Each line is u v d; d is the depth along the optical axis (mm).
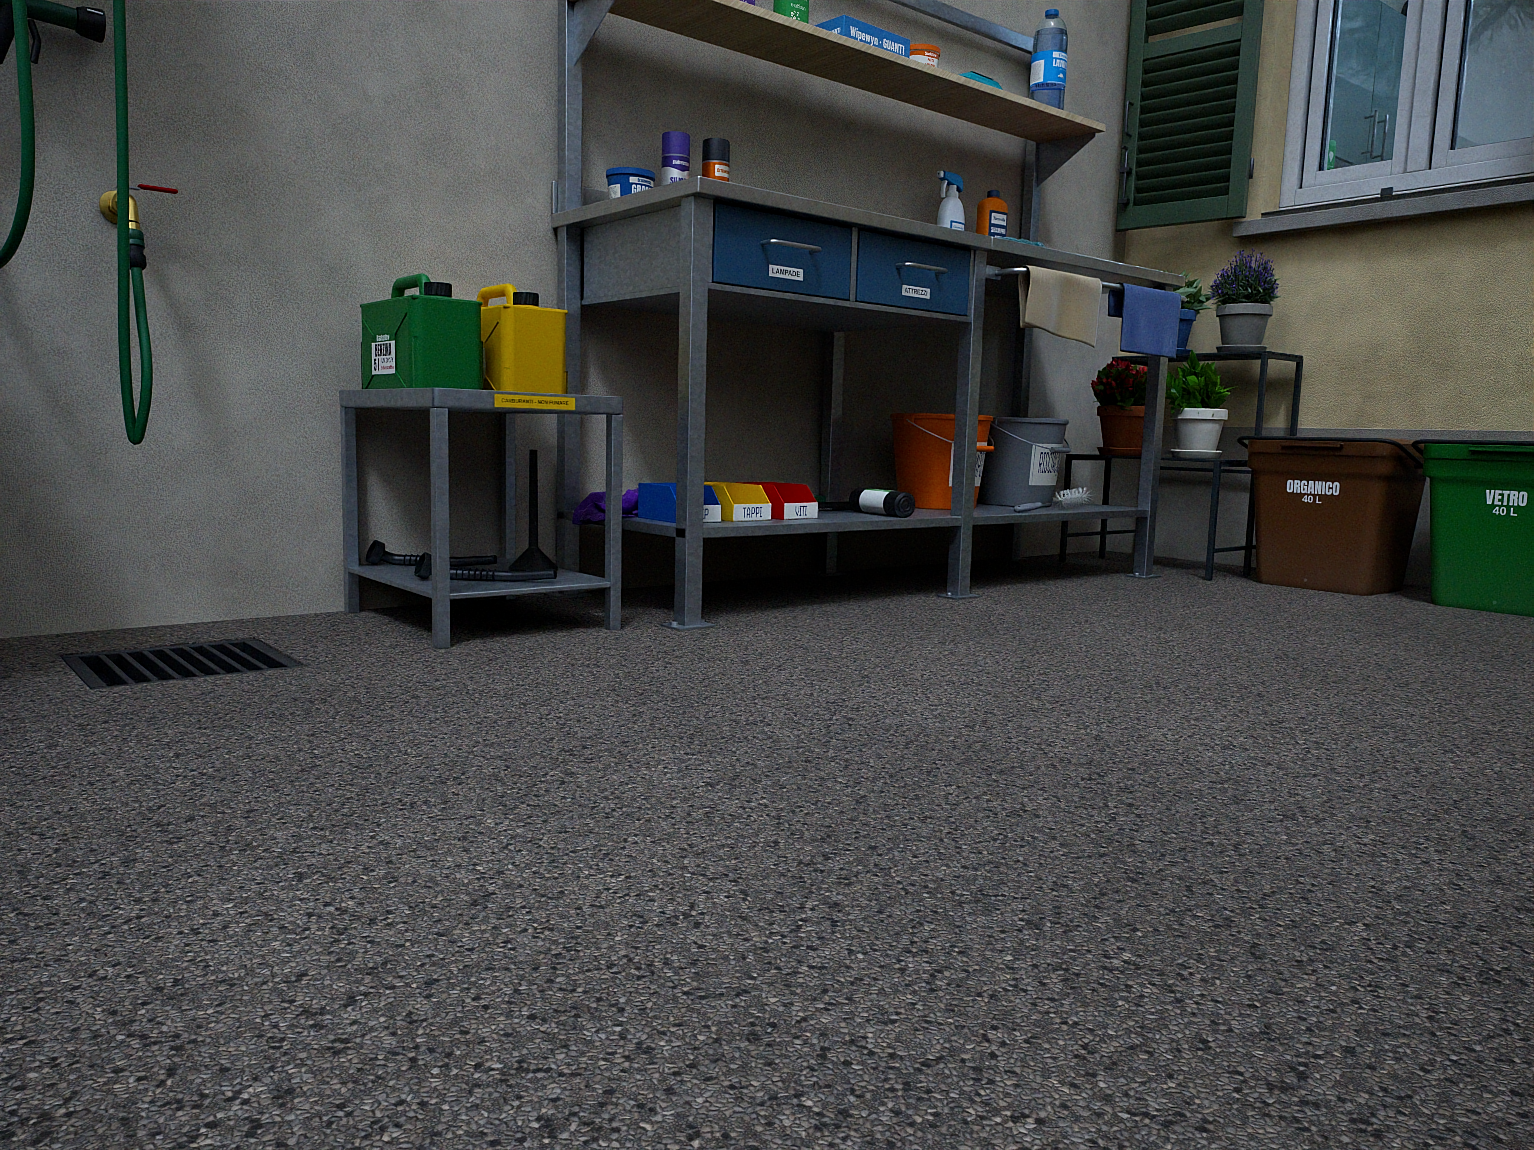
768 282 2251
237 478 2153
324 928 870
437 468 1910
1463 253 3116
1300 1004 795
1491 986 832
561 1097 660
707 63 2726
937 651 2056
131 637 1978
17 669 1711
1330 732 1554
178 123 2023
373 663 1820
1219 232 3650
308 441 2229
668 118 2673
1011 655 2038
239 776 1231
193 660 1860
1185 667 1974
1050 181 3611
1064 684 1809
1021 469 3153
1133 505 3943
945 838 1101
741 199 2146
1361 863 1068
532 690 1666
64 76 1908
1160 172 3684
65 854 1003
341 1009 752
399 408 2138
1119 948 874
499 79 2395
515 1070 686
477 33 2354
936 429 2914
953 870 1021
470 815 1128
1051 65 3255
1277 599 2881
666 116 2669
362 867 990
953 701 1671
